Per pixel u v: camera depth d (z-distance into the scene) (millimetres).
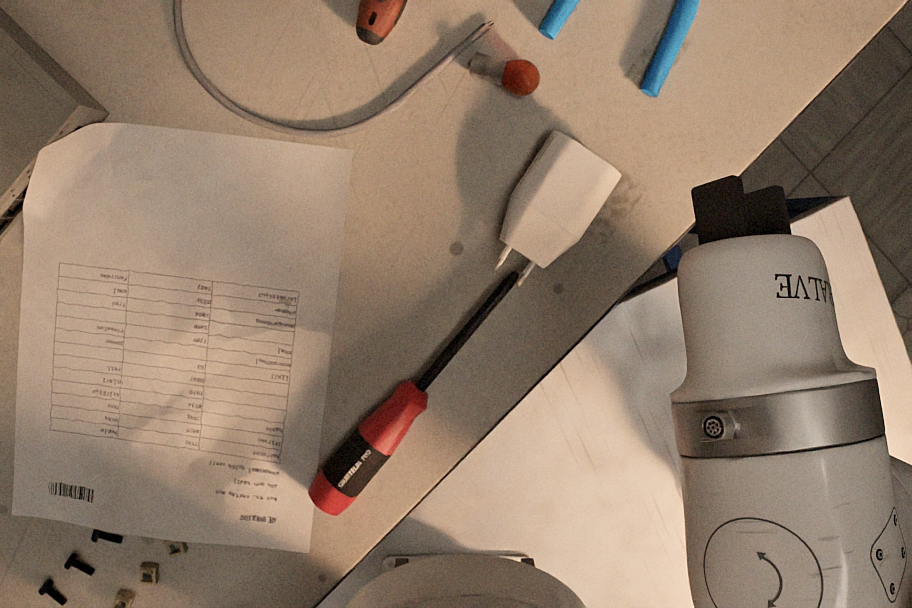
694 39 496
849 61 503
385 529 531
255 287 506
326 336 512
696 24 494
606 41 494
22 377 508
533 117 499
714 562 269
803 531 249
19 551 524
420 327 514
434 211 504
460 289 511
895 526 262
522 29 491
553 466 643
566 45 493
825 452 252
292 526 527
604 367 634
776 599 252
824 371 260
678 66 497
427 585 193
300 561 532
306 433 516
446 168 501
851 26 498
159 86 488
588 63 495
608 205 508
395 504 529
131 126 489
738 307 265
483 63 477
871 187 1416
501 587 192
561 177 472
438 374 502
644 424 641
